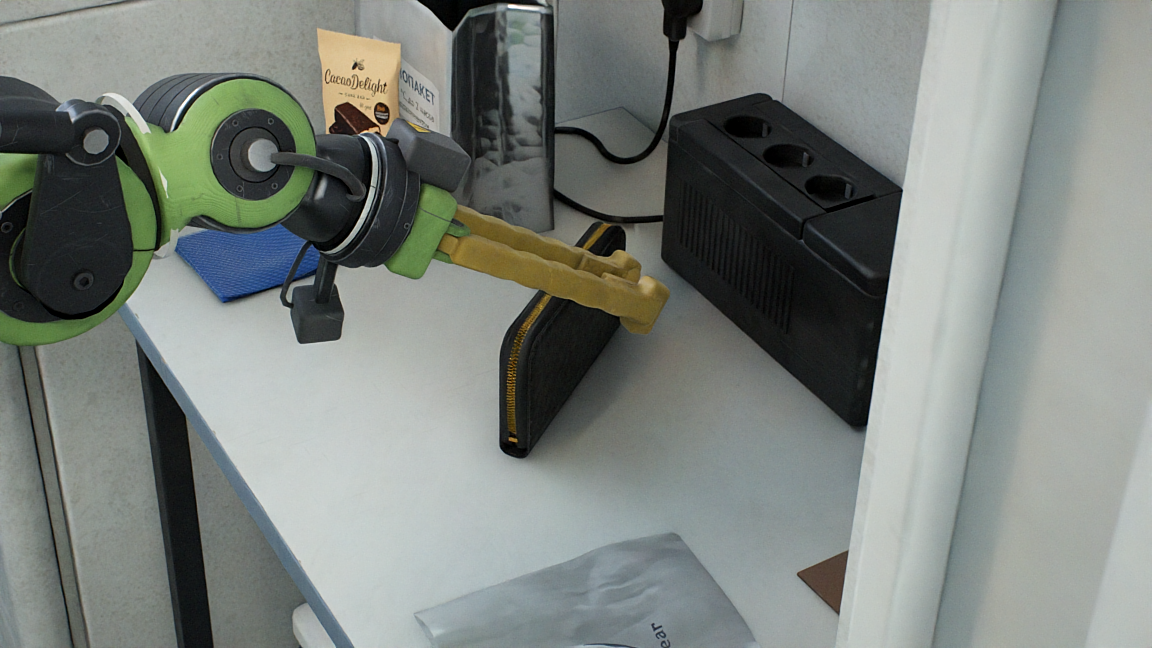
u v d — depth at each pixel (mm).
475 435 1350
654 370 1424
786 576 1230
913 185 480
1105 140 334
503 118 1529
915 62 1379
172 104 832
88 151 727
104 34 1620
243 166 829
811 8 1477
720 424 1368
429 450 1334
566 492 1297
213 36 1676
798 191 1378
